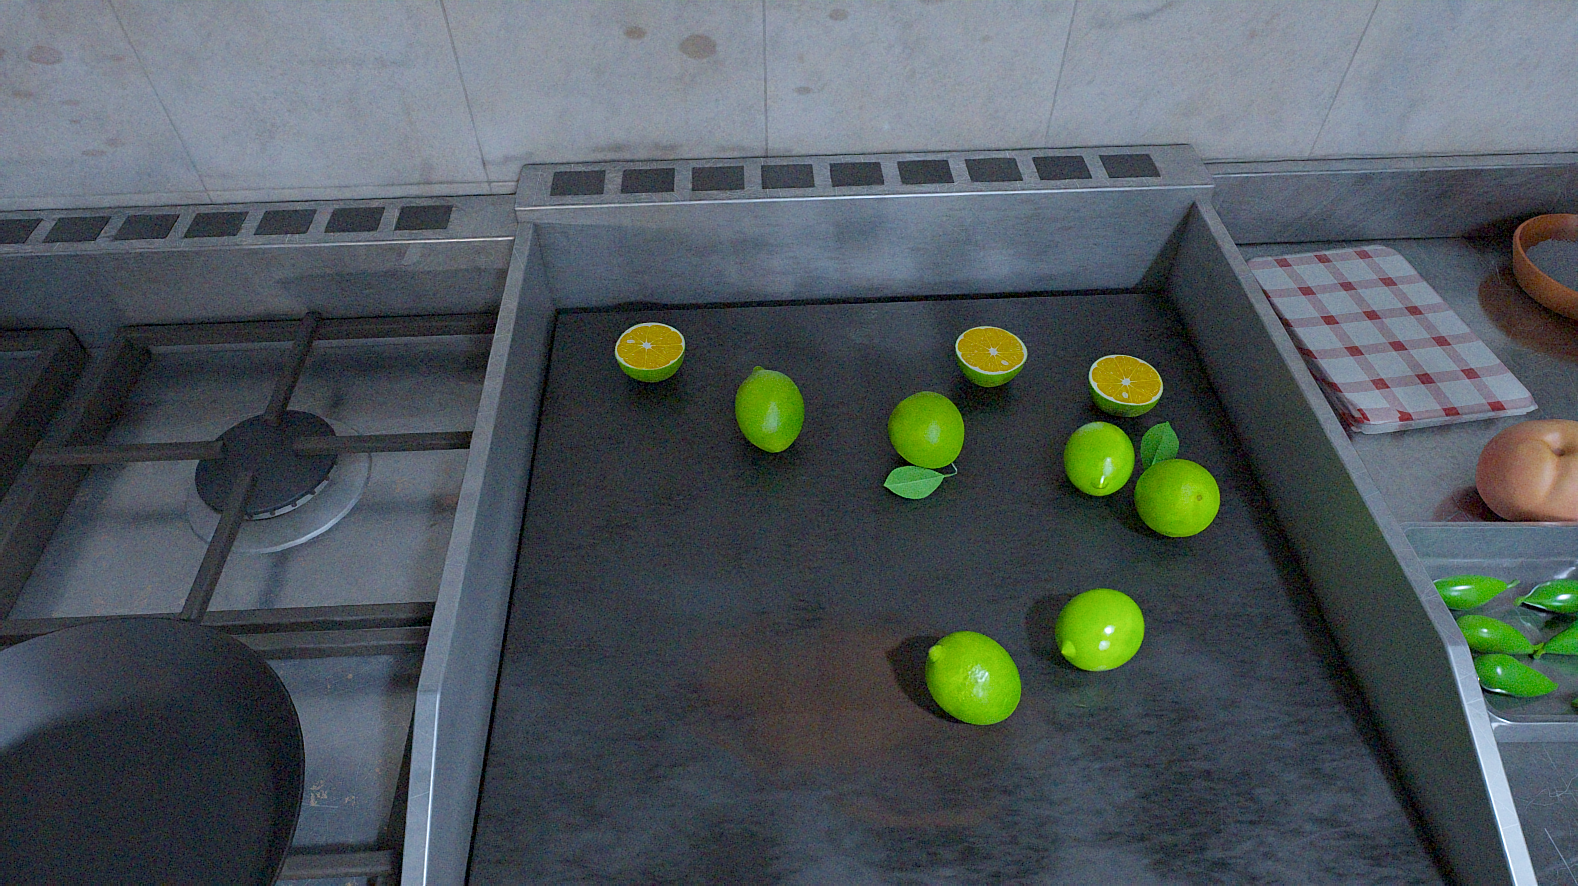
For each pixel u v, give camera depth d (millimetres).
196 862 556
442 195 886
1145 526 719
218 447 774
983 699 579
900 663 644
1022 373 826
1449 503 732
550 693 631
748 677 637
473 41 782
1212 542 709
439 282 873
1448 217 931
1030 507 731
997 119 857
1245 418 774
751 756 602
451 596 580
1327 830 571
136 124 819
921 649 651
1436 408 780
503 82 809
